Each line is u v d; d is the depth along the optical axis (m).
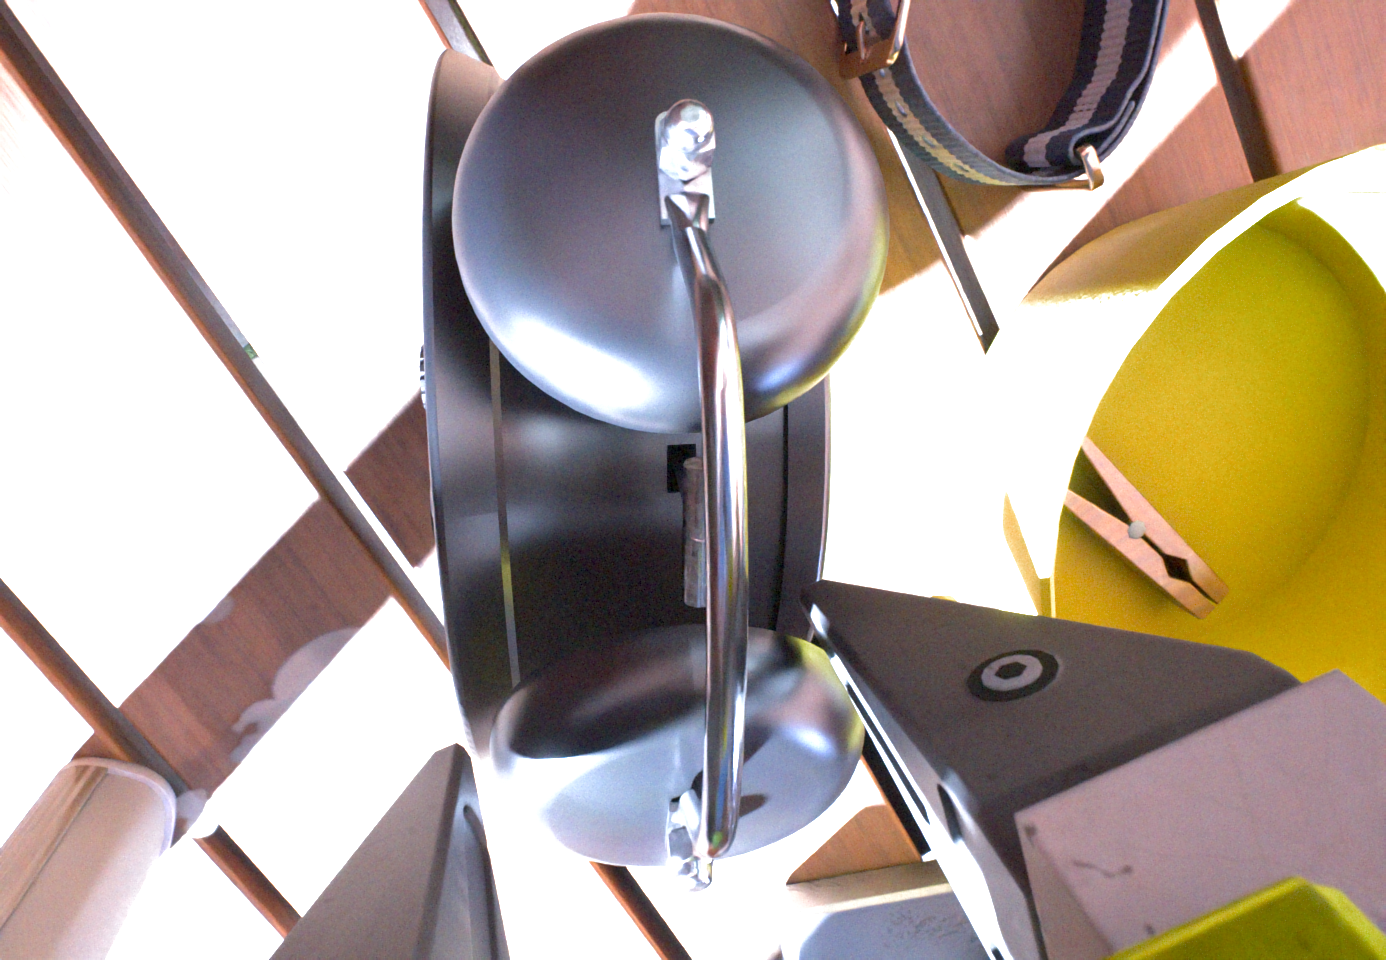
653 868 0.283
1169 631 0.283
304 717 0.253
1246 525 0.277
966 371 0.256
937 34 0.232
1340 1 0.244
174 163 0.214
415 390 0.235
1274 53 0.245
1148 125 0.245
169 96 0.210
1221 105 0.247
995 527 0.225
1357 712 0.060
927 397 0.256
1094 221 0.250
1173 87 0.244
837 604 0.118
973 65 0.235
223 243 0.220
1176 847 0.057
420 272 0.228
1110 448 0.264
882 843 0.293
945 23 0.231
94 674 0.242
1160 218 0.223
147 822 0.238
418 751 0.261
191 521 0.236
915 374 0.254
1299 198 0.227
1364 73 0.250
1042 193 0.246
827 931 0.281
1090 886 0.057
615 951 0.289
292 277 0.224
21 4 0.202
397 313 0.230
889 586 0.270
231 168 0.216
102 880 0.214
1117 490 0.255
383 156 0.220
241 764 0.255
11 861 0.207
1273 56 0.246
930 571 0.270
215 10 0.207
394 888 0.098
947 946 0.290
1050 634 0.093
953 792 0.079
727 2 0.223
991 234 0.247
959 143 0.209
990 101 0.238
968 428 0.249
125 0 0.204
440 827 0.106
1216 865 0.056
